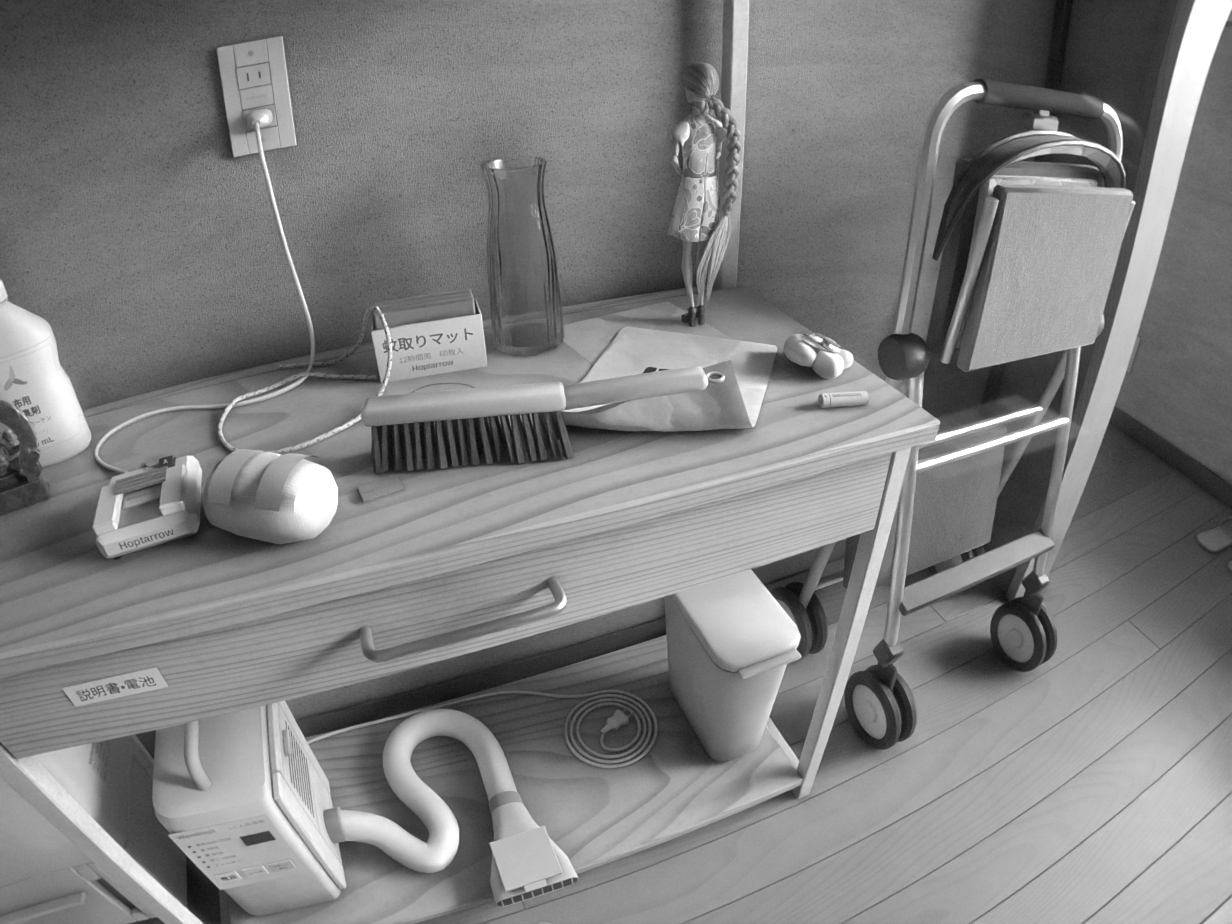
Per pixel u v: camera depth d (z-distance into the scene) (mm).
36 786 500
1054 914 852
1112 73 908
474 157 778
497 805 955
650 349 790
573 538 562
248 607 477
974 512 1215
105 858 578
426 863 881
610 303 908
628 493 575
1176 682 1186
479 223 823
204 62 604
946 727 1166
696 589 1005
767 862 981
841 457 635
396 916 845
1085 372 1139
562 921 909
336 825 879
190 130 635
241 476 502
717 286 959
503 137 778
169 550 513
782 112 889
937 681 1253
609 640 1298
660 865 983
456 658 1184
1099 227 813
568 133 804
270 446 638
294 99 665
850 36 859
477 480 591
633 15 752
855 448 636
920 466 947
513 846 901
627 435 647
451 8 676
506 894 849
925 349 857
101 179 617
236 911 821
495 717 1136
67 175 599
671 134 715
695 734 1108
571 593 621
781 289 1042
